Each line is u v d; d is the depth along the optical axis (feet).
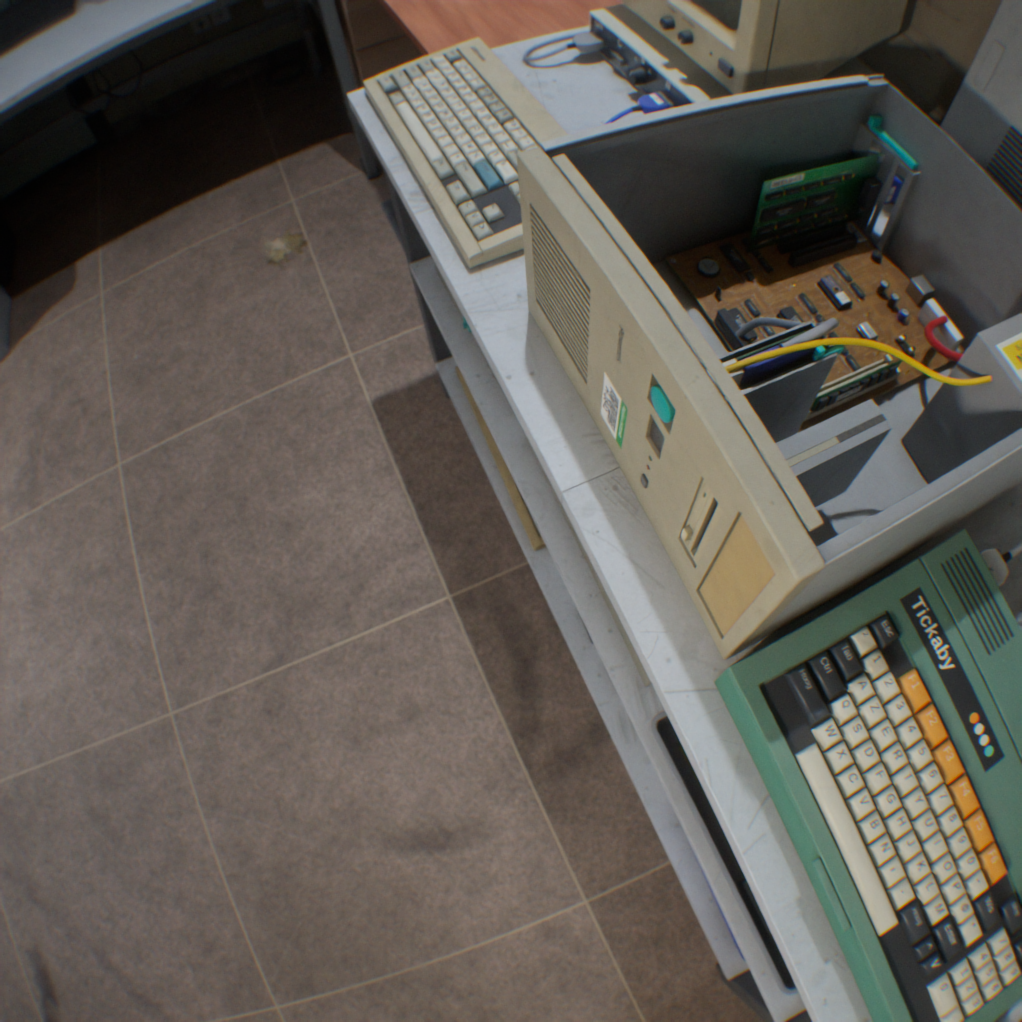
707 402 1.331
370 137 2.677
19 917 3.653
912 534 1.466
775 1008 2.174
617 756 3.970
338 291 5.460
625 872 3.698
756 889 1.533
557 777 3.948
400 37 4.729
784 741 1.485
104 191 6.439
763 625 1.486
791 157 2.017
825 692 1.513
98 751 4.138
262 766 4.068
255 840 3.885
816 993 1.389
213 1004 3.453
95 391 5.310
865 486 1.904
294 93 6.743
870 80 1.781
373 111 2.734
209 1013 3.426
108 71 6.071
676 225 2.130
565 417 2.062
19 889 3.738
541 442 2.036
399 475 4.774
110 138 6.680
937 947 1.248
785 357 1.492
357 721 4.151
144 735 4.173
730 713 1.683
